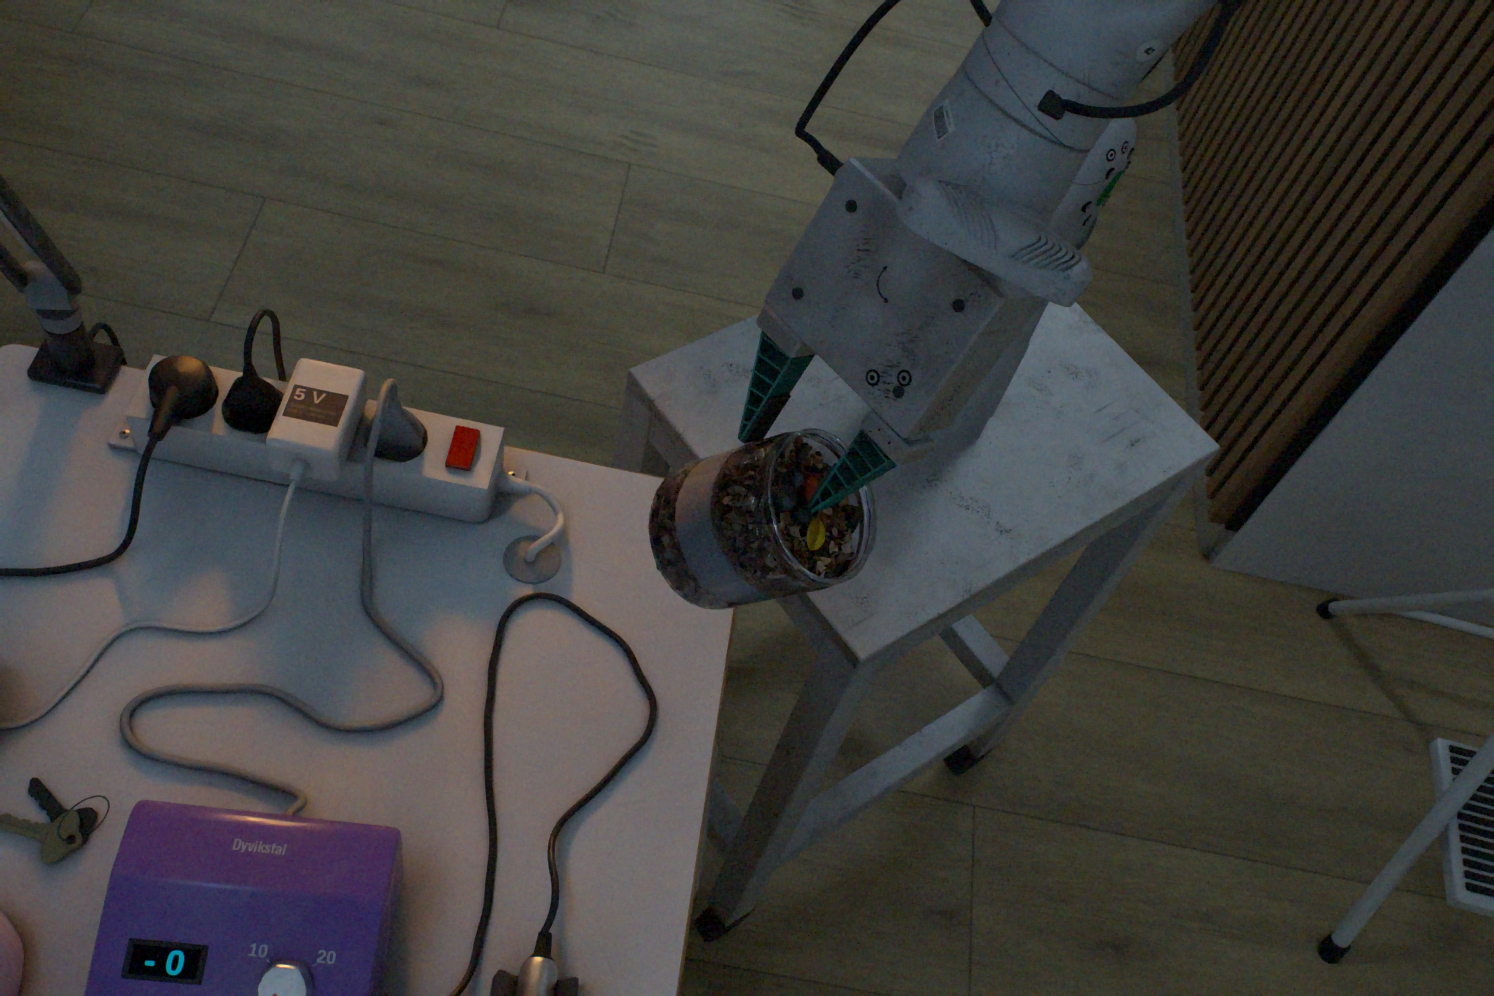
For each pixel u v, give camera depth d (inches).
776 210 90.22
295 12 92.12
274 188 83.34
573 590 37.11
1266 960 67.62
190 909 28.26
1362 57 70.83
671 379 46.39
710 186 90.33
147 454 34.49
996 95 24.20
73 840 31.11
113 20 88.59
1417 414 68.61
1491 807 64.07
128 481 36.51
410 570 36.56
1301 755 74.45
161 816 28.97
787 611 44.38
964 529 45.15
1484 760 60.16
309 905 28.60
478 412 77.03
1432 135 62.38
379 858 29.29
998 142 24.39
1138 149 100.40
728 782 67.56
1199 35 96.50
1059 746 72.04
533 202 86.64
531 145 89.37
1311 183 74.24
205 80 87.20
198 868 28.53
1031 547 45.24
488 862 32.53
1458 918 70.80
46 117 83.11
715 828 57.35
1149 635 76.96
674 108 93.83
